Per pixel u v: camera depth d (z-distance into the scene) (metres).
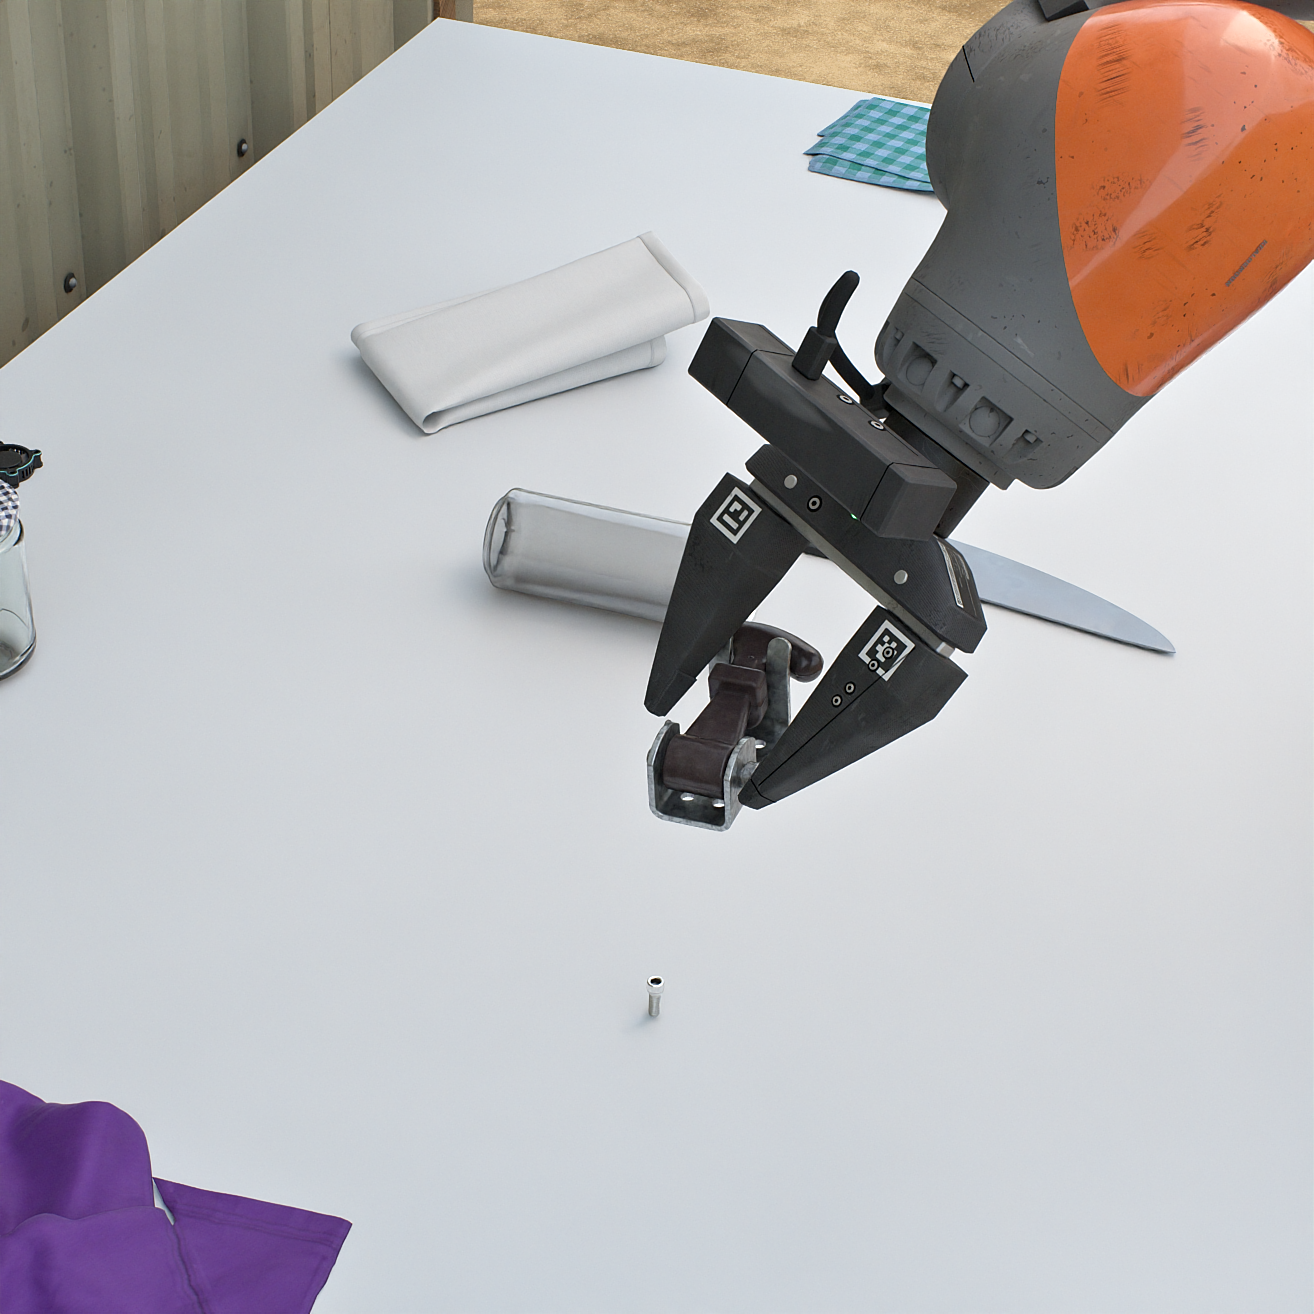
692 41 4.778
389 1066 1.438
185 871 1.564
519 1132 1.401
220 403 2.005
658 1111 1.416
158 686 1.712
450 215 2.274
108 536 1.853
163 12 2.353
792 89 2.511
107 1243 1.306
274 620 1.776
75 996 1.475
